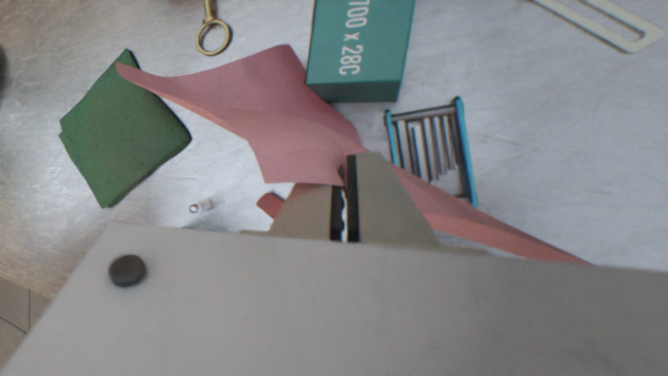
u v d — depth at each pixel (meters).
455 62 0.224
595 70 0.186
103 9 0.429
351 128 0.260
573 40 0.190
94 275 0.057
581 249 0.193
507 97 0.209
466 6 0.219
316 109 0.275
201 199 0.356
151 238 0.060
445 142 0.227
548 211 0.201
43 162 0.530
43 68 0.516
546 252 0.137
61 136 0.488
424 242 0.058
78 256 0.489
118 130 0.416
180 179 0.372
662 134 0.172
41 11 0.511
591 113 0.188
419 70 0.237
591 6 0.184
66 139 0.481
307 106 0.281
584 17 0.185
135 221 0.417
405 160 0.239
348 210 0.074
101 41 0.435
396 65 0.176
